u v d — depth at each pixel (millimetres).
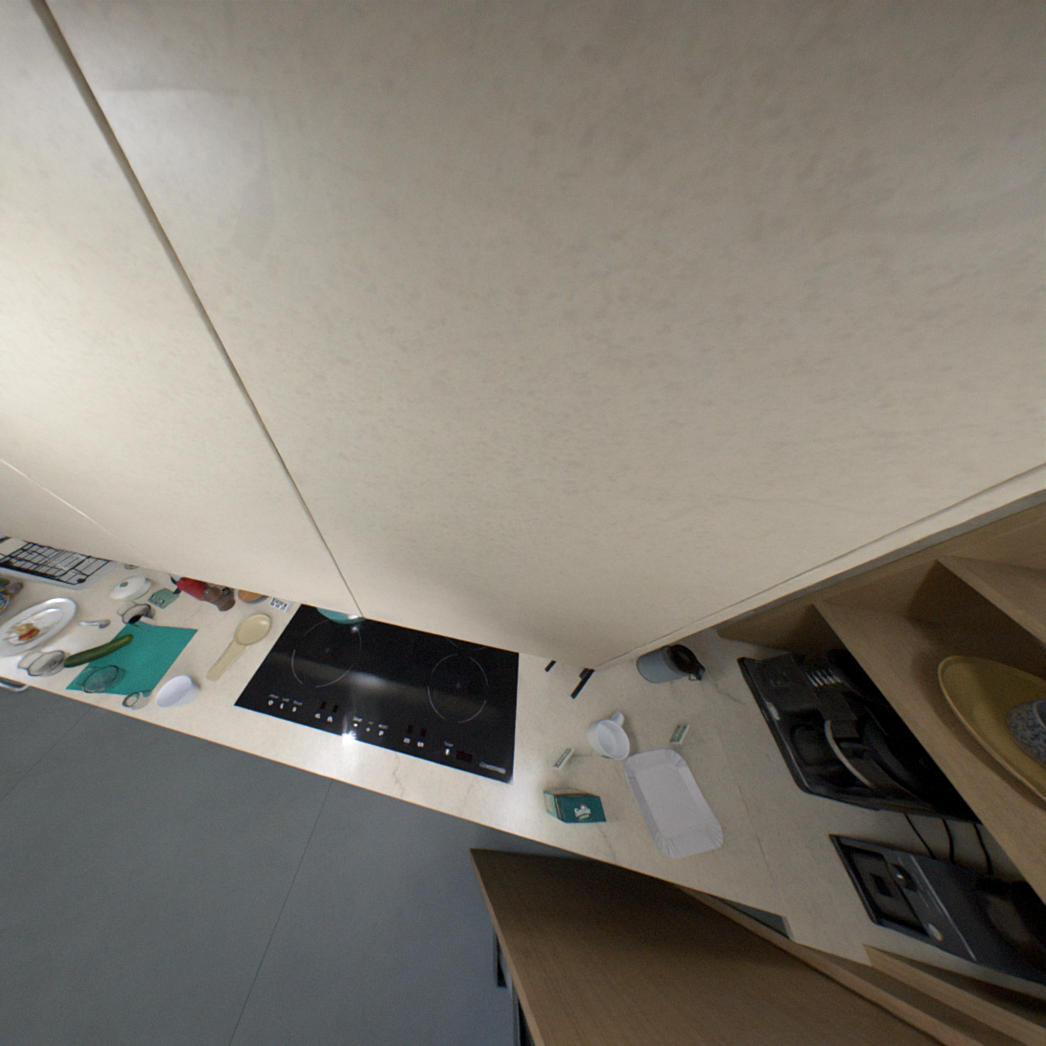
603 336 150
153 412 268
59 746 1328
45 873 1067
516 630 499
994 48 80
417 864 1114
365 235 139
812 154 98
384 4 94
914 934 593
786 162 100
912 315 121
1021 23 77
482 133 109
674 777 811
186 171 135
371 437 235
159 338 206
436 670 990
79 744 1336
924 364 132
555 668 1012
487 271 140
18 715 1407
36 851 1104
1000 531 568
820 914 650
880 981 539
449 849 1145
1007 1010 469
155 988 913
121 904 1024
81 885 1050
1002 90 84
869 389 143
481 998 920
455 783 786
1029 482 159
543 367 167
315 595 589
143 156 134
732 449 180
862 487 181
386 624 1103
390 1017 892
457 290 148
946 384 136
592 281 134
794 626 956
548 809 739
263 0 98
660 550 265
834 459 172
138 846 1122
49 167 145
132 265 172
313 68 106
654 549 266
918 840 739
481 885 838
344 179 126
